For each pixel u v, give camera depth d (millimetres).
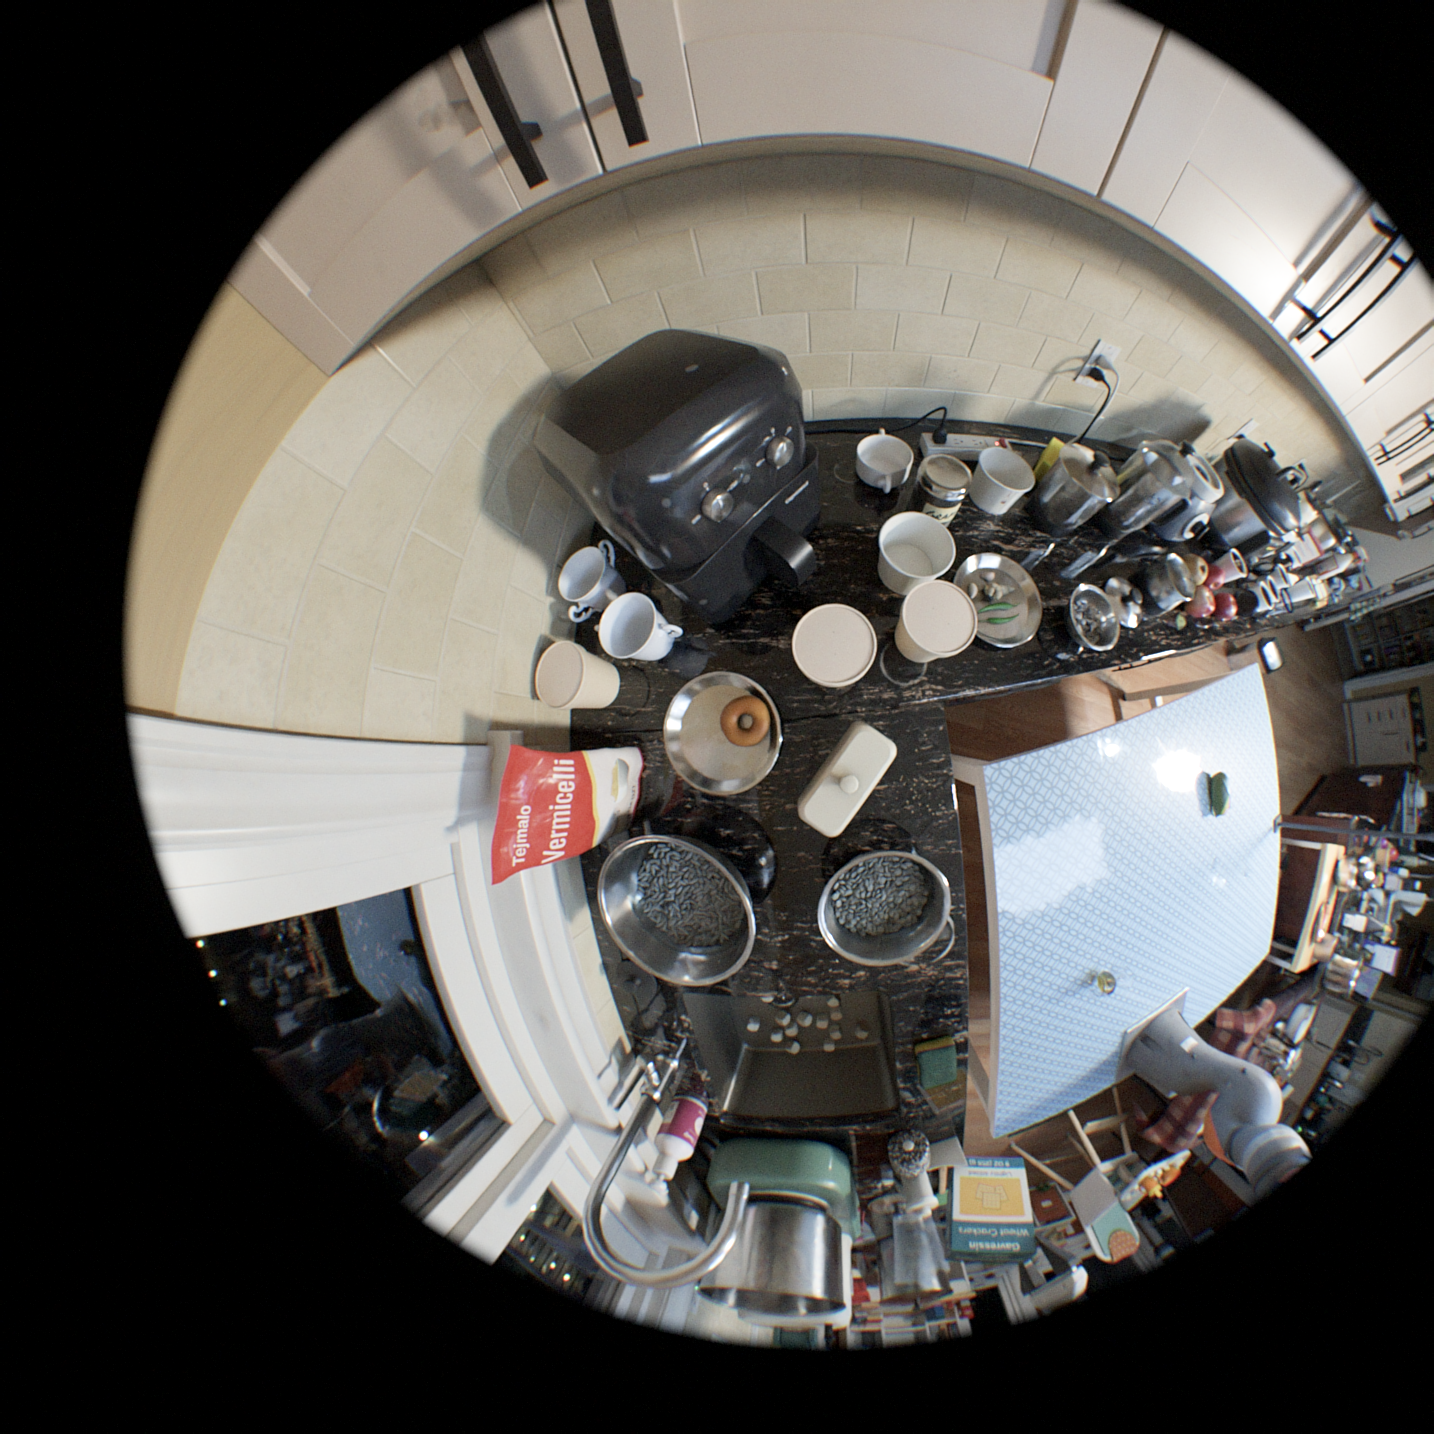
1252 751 554
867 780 378
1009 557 522
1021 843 541
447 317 137
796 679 466
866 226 243
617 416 214
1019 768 584
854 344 442
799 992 336
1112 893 490
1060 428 617
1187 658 1400
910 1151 176
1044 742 1300
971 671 468
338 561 102
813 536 529
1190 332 271
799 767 433
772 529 370
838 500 549
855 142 78
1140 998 379
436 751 193
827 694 460
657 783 423
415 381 135
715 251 257
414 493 176
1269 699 1299
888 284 333
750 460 277
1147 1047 279
